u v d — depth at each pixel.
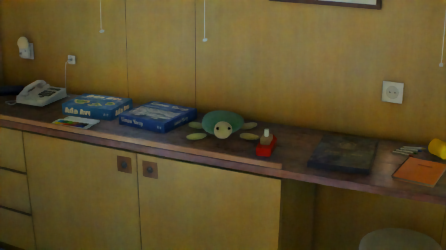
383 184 2.027
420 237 2.280
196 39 2.679
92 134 2.454
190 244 2.419
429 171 2.101
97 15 2.858
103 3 2.825
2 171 2.762
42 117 2.684
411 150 2.320
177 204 2.388
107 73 2.929
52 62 3.054
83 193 2.581
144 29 2.773
